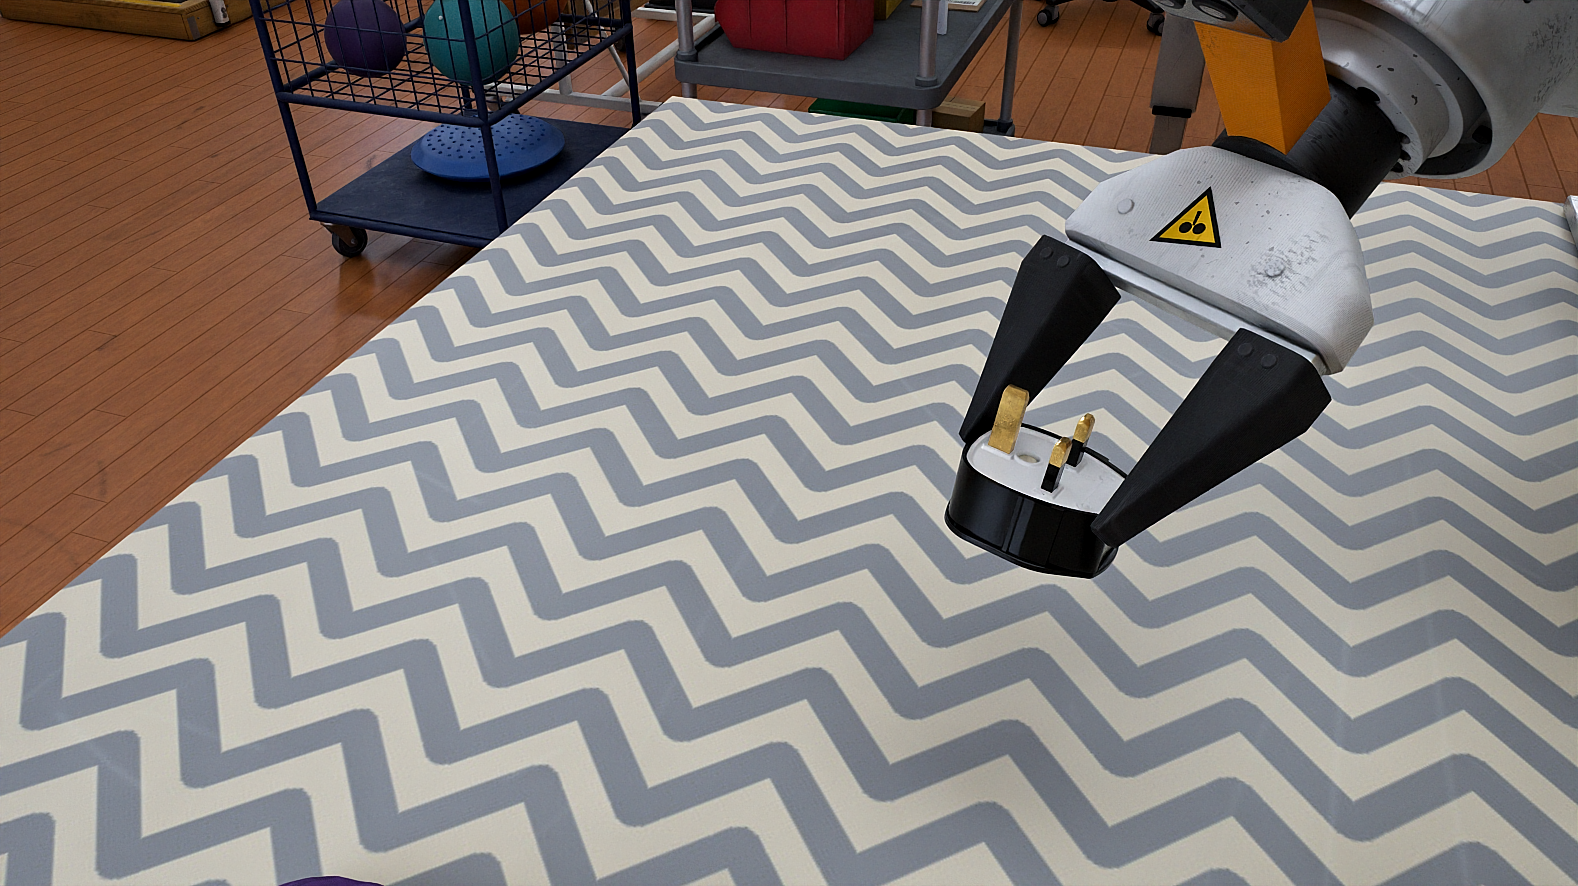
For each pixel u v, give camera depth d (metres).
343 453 0.696
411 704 0.540
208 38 3.696
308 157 2.918
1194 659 0.554
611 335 0.799
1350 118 0.358
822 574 0.605
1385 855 0.468
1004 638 0.567
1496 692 0.535
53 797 0.502
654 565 0.613
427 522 0.644
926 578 0.602
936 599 0.589
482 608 0.590
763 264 0.877
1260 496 0.650
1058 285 0.401
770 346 0.784
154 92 3.311
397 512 0.651
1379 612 0.577
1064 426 0.706
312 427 0.718
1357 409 0.715
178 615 0.589
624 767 0.509
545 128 2.572
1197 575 0.600
